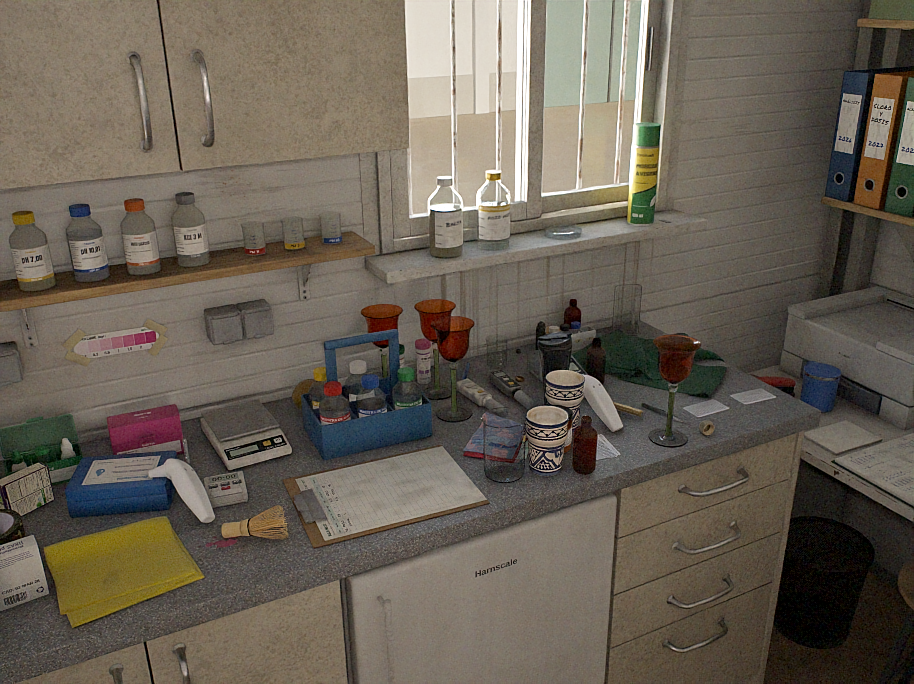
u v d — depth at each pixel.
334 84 1.427
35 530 1.462
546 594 1.656
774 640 2.464
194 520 1.484
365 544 1.415
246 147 1.395
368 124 1.478
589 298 2.232
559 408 1.610
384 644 1.506
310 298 1.869
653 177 2.059
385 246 1.895
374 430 1.688
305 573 1.354
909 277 2.421
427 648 1.558
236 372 1.847
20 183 1.262
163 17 1.274
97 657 1.275
